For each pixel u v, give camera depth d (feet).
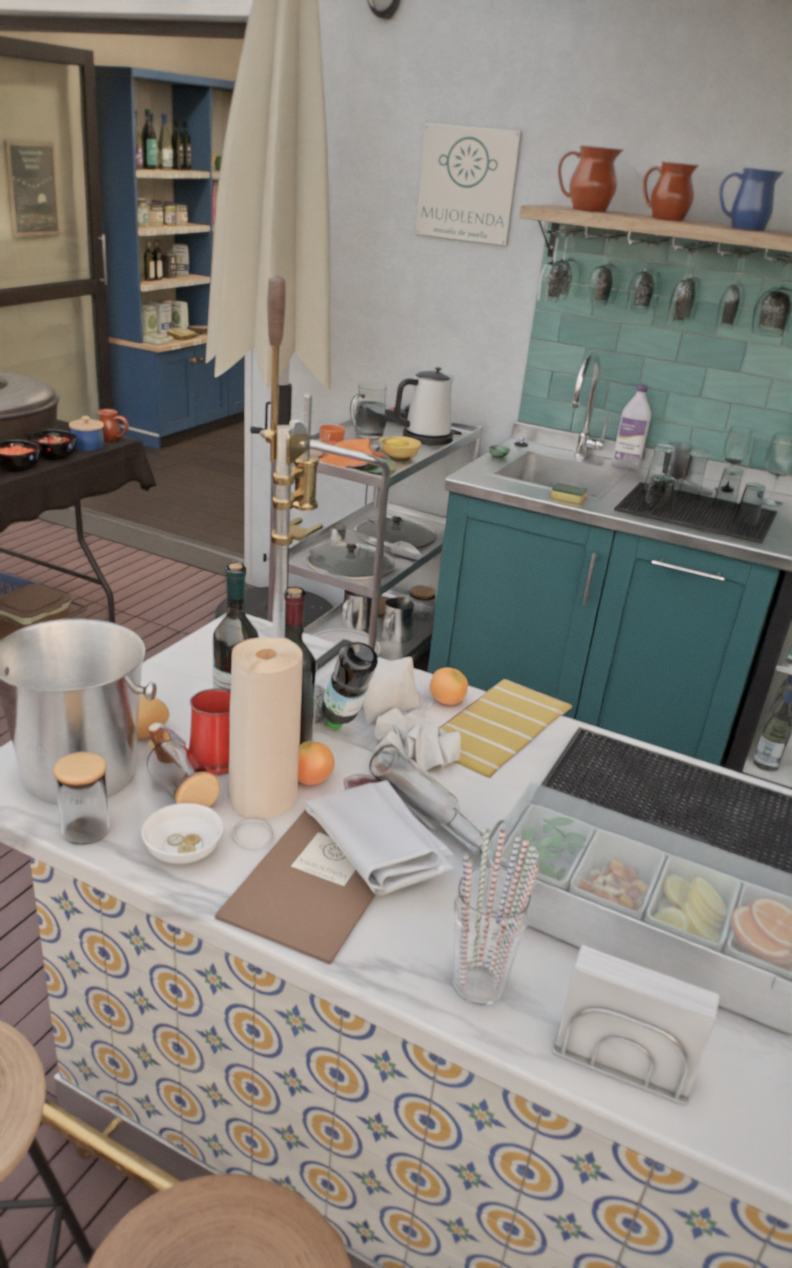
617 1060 3.405
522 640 10.074
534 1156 4.267
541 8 9.300
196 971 4.930
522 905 3.469
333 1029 4.584
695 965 3.698
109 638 4.725
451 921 4.032
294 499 5.335
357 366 11.789
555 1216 4.372
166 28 11.849
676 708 9.561
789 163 8.861
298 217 10.047
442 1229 4.827
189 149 18.531
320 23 10.346
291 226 10.023
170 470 18.237
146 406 19.026
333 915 3.975
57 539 14.880
